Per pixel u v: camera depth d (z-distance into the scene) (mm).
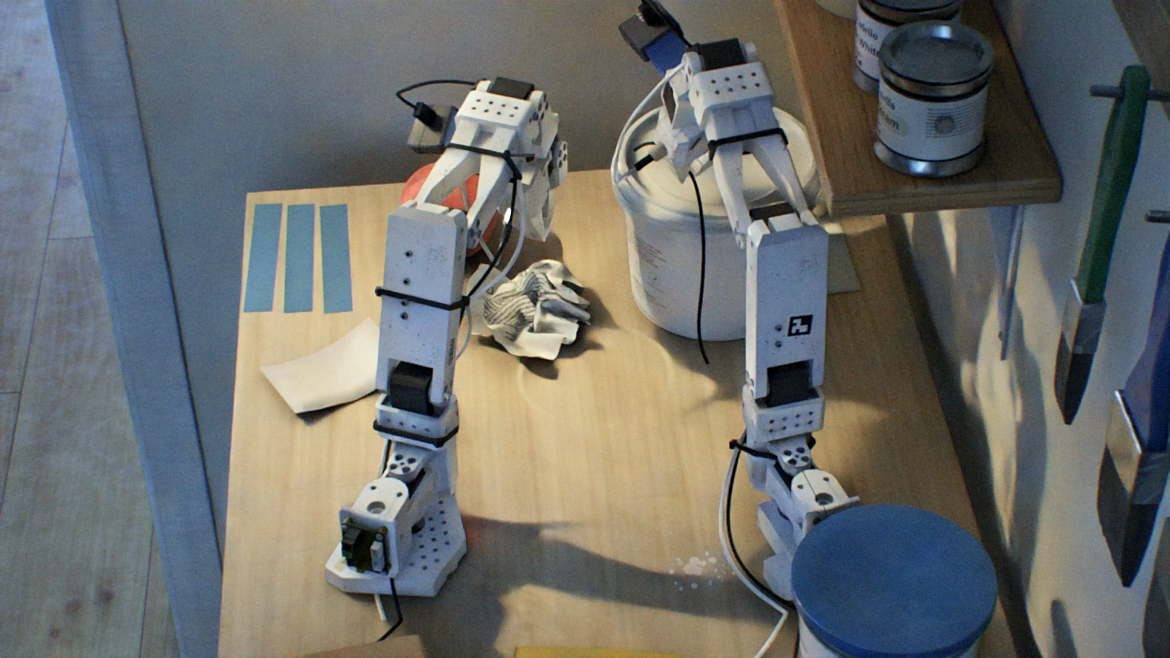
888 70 1416
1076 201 1421
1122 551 1178
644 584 1646
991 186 1442
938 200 1445
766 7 2084
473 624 1620
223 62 2075
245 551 1681
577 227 1974
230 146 2135
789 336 1588
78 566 2761
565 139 2160
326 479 1738
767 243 1535
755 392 1611
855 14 1585
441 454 1655
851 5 1582
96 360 3053
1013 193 1446
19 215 3305
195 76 2083
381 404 1637
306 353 1852
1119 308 1343
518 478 1734
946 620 1481
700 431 1770
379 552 1589
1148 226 1274
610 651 1586
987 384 1708
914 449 1749
